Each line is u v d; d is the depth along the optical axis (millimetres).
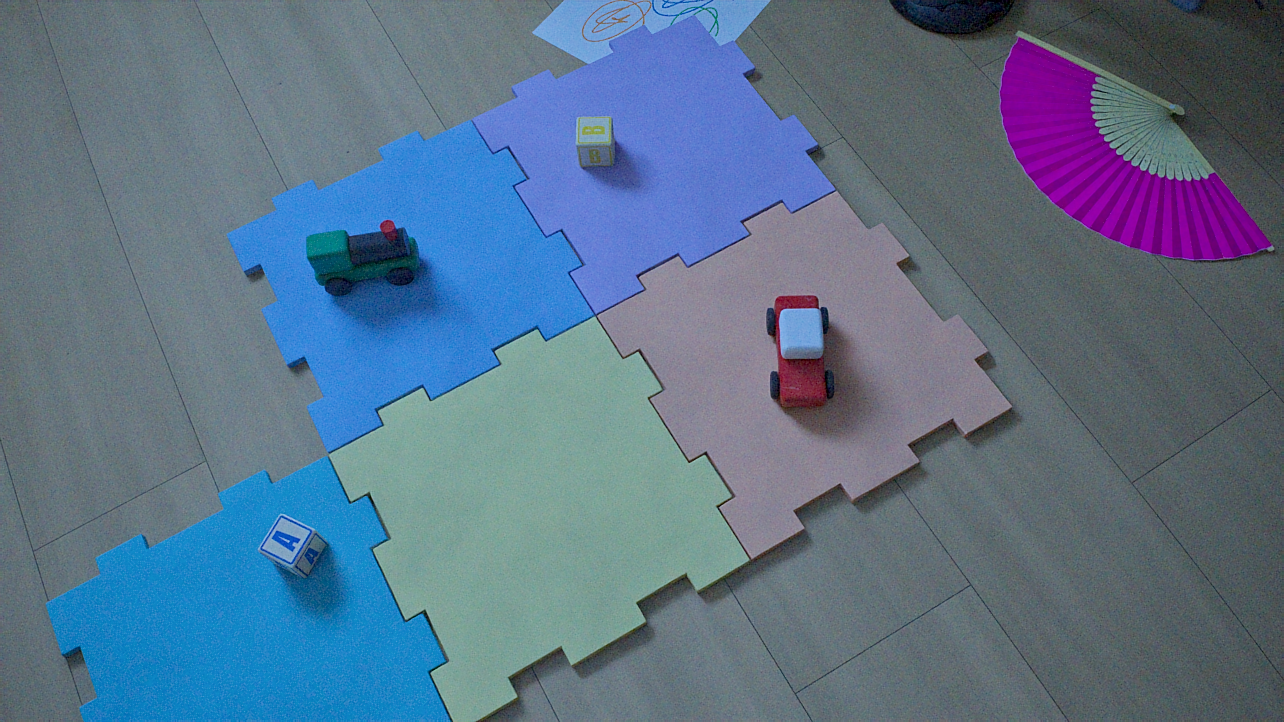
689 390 1043
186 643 952
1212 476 990
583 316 1085
